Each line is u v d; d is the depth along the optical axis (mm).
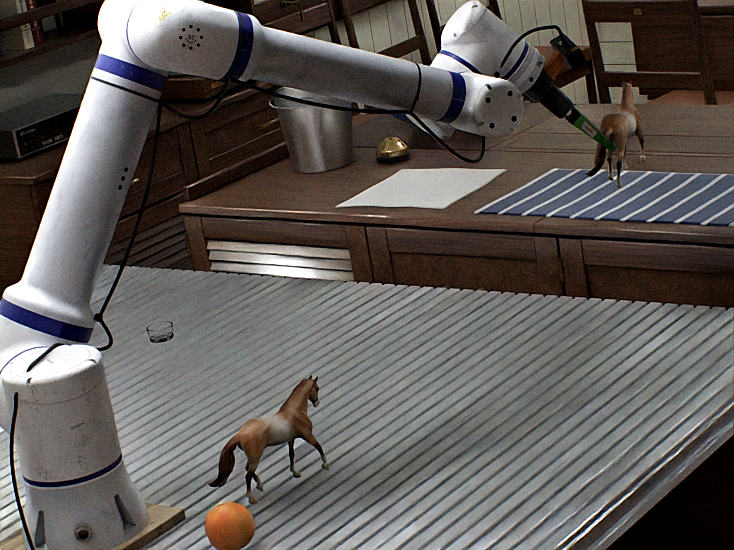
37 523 3047
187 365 3856
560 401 3364
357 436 3361
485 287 4169
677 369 3418
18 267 5602
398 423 3388
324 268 4428
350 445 3328
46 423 2986
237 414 3554
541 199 4179
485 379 3522
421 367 3648
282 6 6884
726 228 3787
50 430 2989
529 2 8158
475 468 3151
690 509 4029
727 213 3870
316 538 2995
